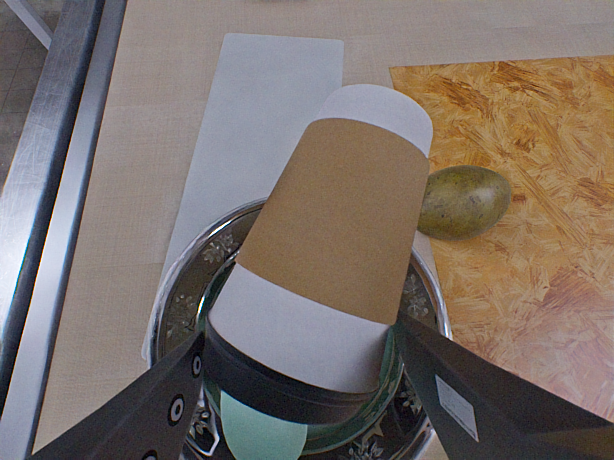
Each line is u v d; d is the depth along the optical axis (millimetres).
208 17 428
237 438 187
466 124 358
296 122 359
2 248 288
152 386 78
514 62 394
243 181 330
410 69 390
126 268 297
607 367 263
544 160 340
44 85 362
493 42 409
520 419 54
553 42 409
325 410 81
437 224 259
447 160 340
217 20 426
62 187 323
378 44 408
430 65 393
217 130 355
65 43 387
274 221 92
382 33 416
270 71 388
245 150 344
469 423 66
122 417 68
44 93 357
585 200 322
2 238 292
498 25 421
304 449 223
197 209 318
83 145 342
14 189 311
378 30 418
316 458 218
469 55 400
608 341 271
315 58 396
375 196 87
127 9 434
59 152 335
